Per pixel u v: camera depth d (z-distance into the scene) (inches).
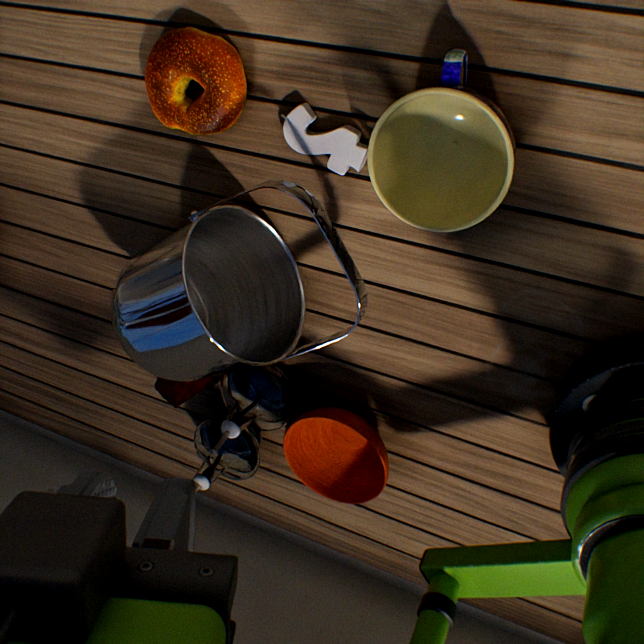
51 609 5.96
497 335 23.09
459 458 26.67
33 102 26.99
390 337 25.13
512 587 20.78
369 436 25.54
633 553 15.56
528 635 30.58
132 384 33.65
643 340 20.29
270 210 24.64
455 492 27.71
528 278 21.54
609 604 15.25
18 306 34.52
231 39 21.83
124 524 7.14
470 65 19.07
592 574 16.34
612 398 20.30
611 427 18.69
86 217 29.02
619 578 15.37
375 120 21.13
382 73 20.24
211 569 7.35
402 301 24.08
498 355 23.48
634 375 19.61
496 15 18.08
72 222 29.56
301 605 31.88
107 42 23.98
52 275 32.03
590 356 21.38
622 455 17.51
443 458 27.04
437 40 19.08
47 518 6.69
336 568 33.73
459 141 19.94
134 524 35.45
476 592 21.62
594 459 18.03
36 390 37.84
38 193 29.62
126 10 22.99
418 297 23.73
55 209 29.62
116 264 29.69
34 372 37.01
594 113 18.23
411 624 31.27
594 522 16.88
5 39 25.96
